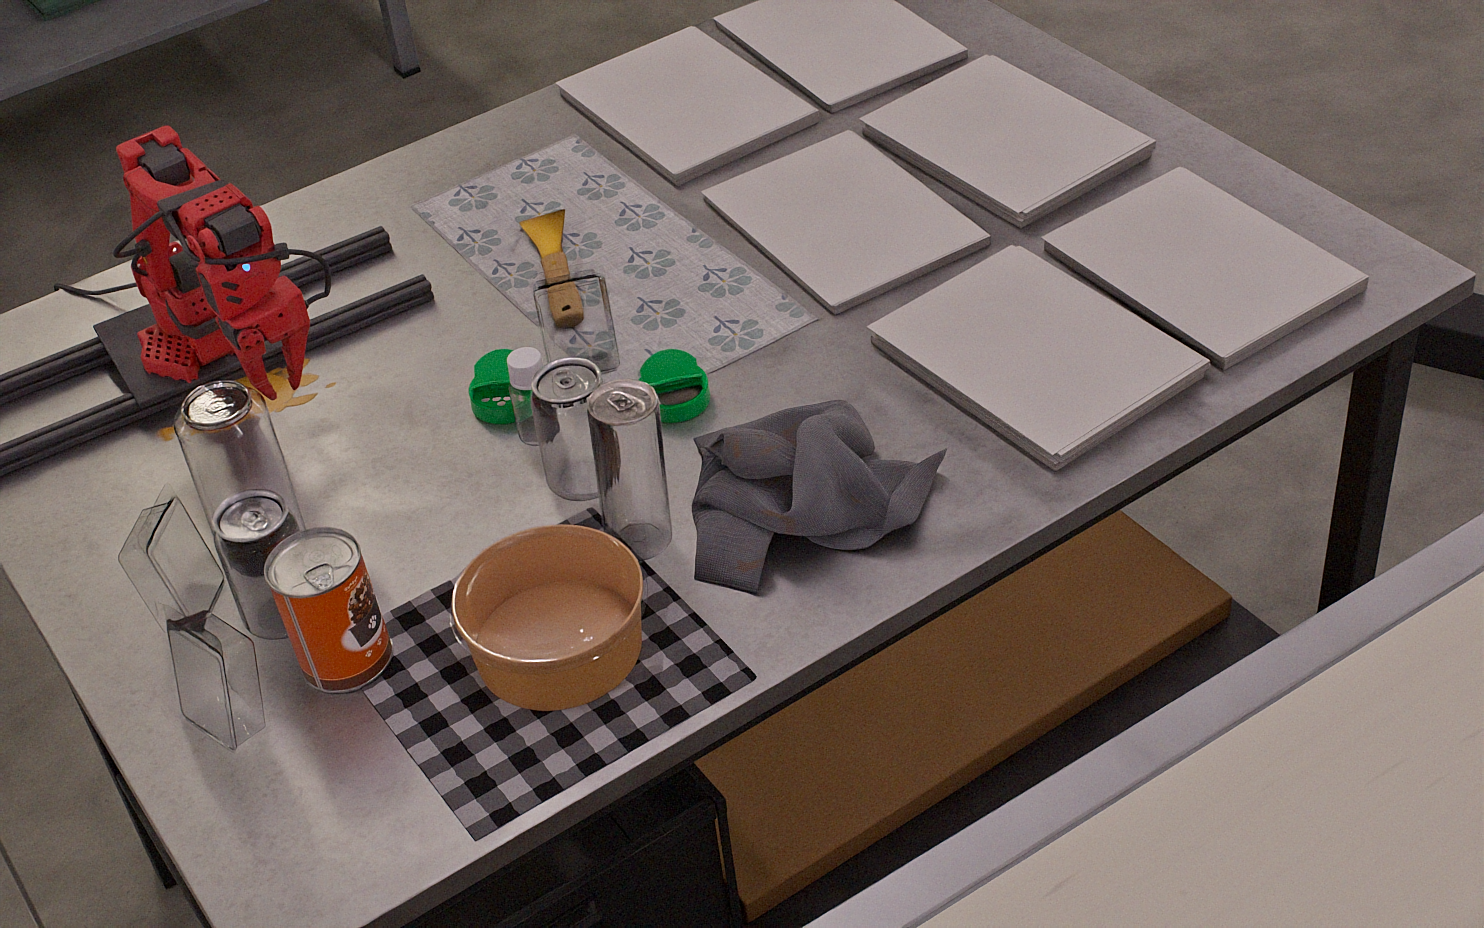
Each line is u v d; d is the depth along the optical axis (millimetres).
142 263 1833
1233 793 1297
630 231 1992
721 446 1653
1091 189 1984
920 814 2142
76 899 2422
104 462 1785
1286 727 1339
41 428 1796
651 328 1868
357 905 1394
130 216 3565
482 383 1766
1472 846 1256
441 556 1657
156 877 2437
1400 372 1907
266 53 3977
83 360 1880
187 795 1483
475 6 4056
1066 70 2159
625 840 2129
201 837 1452
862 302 1874
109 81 3942
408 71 3855
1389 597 1436
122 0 3656
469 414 1795
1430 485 2779
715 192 2013
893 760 2156
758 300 1888
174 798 1482
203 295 1752
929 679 2240
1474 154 3378
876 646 1627
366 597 1516
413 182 2094
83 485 1763
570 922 2055
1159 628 2271
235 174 3644
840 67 2179
